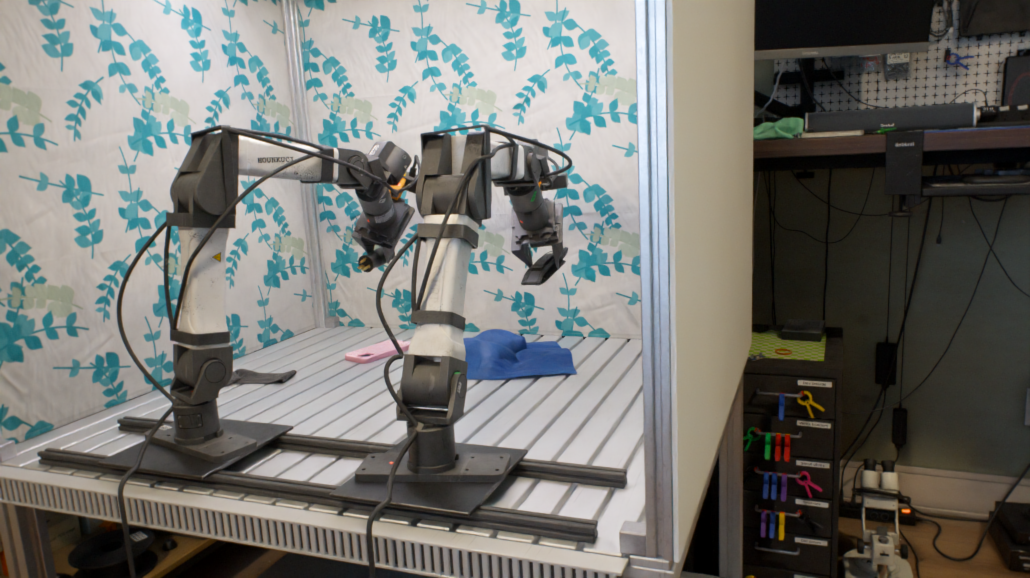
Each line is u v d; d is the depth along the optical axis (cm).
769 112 240.3
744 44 135.1
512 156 120.1
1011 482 234.3
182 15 159.0
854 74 227.3
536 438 119.5
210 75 166.6
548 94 170.8
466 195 102.8
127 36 146.6
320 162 124.2
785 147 170.2
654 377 79.2
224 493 104.6
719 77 103.8
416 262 102.5
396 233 143.6
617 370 151.5
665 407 78.7
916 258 232.8
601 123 167.8
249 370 160.3
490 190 107.0
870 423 247.4
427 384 98.7
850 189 235.9
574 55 167.0
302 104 191.5
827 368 179.8
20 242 128.0
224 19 170.1
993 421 233.7
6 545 125.1
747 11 138.8
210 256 112.6
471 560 88.0
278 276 189.0
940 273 231.1
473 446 109.6
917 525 236.7
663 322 76.9
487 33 173.0
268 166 118.0
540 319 182.4
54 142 133.2
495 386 145.3
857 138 164.4
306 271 199.3
